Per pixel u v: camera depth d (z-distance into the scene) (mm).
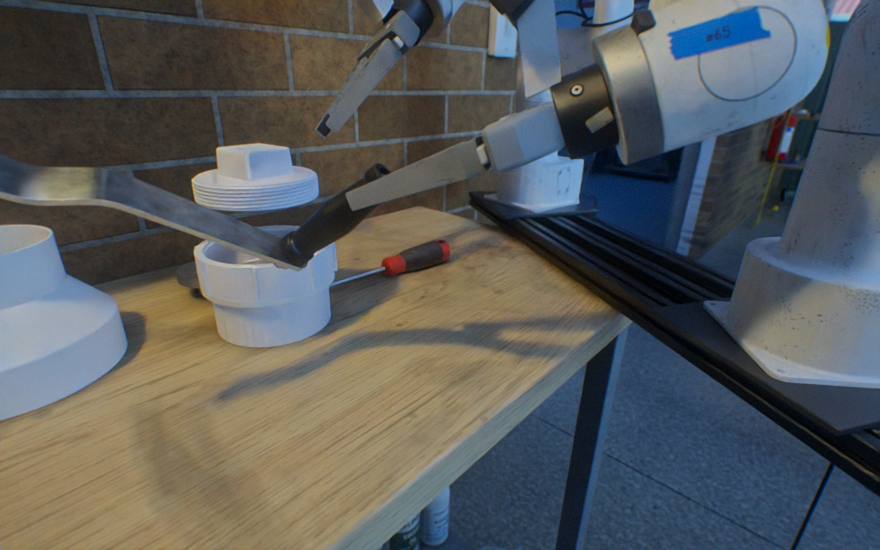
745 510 1340
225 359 419
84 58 515
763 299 364
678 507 1345
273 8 650
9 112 482
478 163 274
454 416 353
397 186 303
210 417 347
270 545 253
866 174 312
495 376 402
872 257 324
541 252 678
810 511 541
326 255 447
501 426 371
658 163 6280
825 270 339
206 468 302
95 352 384
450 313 511
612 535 1258
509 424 382
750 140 3464
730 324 404
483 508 1330
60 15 491
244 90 652
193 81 601
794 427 336
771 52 222
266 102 679
